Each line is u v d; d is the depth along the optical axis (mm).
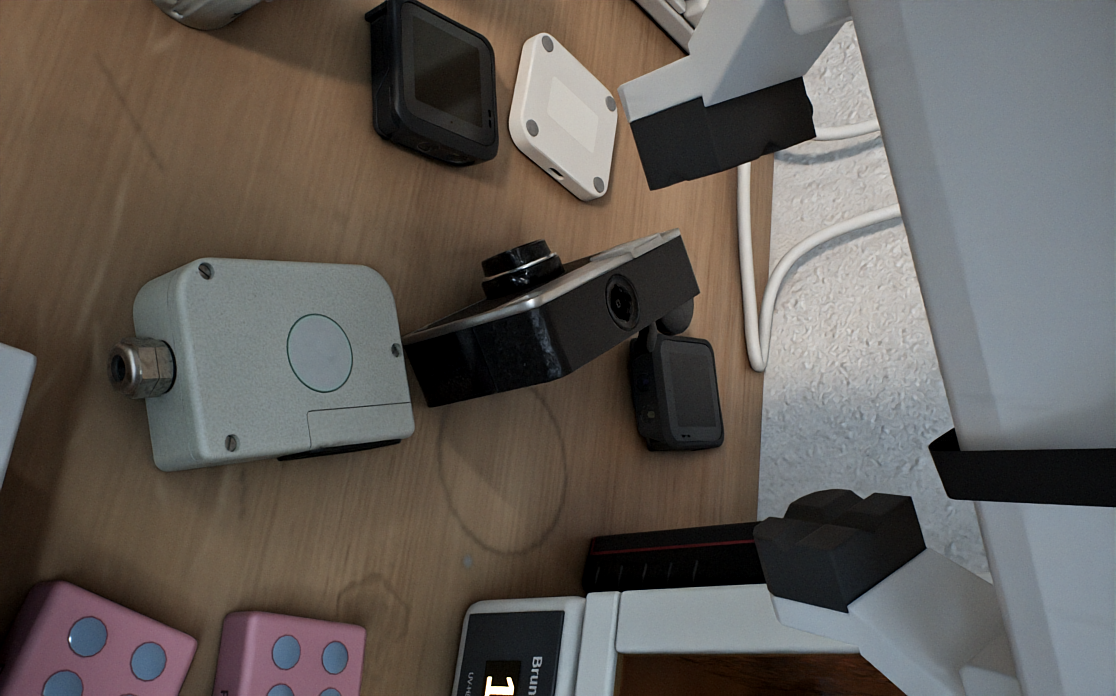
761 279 610
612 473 465
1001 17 81
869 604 137
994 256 89
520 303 334
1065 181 82
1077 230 82
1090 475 86
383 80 380
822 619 142
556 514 431
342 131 374
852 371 559
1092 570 93
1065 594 96
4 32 285
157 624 273
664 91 128
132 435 294
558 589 424
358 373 327
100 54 306
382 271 378
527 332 337
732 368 565
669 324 396
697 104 124
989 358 93
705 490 524
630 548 426
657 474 493
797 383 579
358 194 375
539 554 418
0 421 215
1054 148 81
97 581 279
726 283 576
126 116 309
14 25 287
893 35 89
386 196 386
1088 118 78
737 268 589
